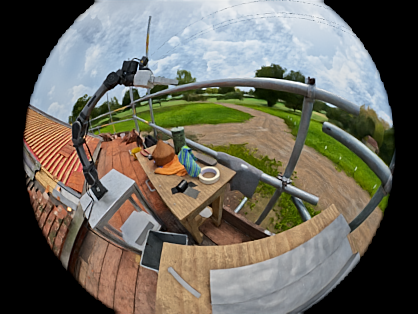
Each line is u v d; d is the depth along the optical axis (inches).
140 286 9.15
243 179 25.17
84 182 30.52
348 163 163.03
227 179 20.58
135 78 11.37
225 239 29.91
